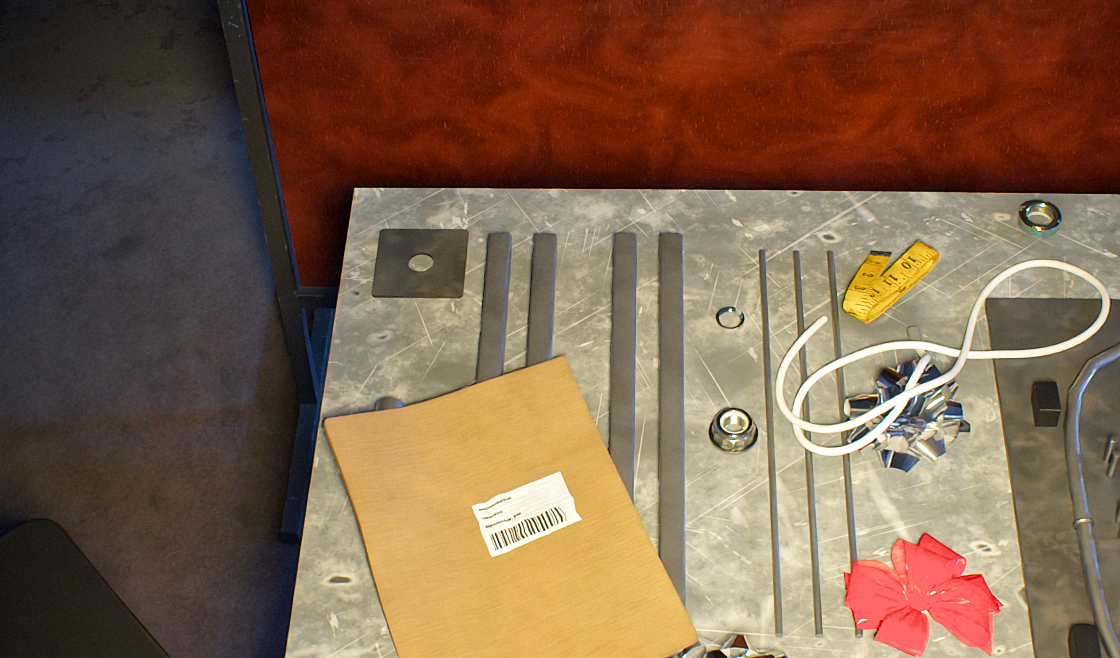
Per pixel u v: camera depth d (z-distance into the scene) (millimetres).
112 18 3133
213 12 3132
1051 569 1410
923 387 1468
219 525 2449
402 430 1495
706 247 1649
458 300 1617
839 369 1547
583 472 1469
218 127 2946
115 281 2738
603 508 1443
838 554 1435
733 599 1412
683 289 1617
